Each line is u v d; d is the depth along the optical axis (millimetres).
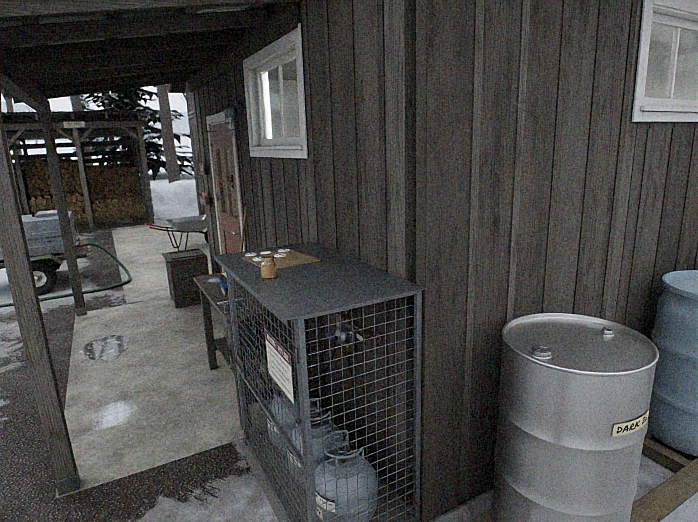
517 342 1876
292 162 2952
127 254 8104
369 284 1936
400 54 1798
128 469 2638
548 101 2007
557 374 1632
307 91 2581
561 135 2083
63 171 11556
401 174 1915
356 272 2120
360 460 2146
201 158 5464
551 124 2046
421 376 1999
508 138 1935
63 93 4754
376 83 1976
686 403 2410
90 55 2972
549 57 1957
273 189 3352
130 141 13312
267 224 3598
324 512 1896
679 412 2446
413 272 2017
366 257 2283
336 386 2864
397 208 1979
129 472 2613
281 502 2279
